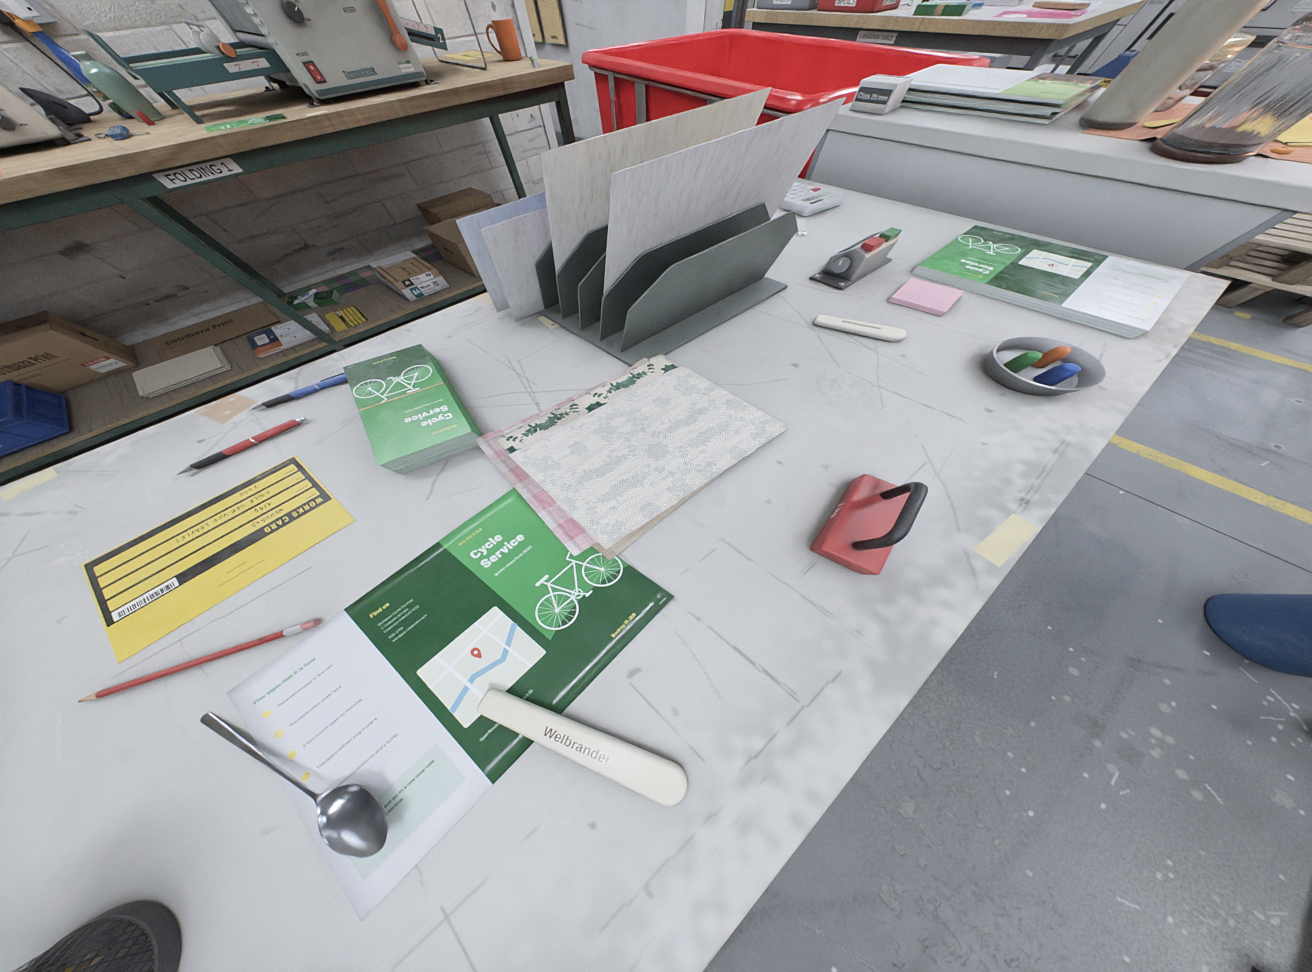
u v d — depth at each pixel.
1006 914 0.644
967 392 0.360
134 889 0.189
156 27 0.967
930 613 0.248
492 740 0.218
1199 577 0.948
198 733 0.226
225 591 0.275
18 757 0.223
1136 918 0.636
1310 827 0.689
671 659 0.239
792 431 0.341
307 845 0.196
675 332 0.422
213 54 0.932
